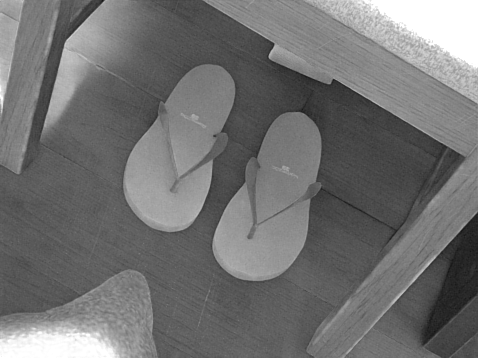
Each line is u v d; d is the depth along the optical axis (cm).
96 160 113.8
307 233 116.7
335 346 104.4
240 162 119.8
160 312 105.3
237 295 109.2
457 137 78.9
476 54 72.4
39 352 86.5
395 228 121.0
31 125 102.7
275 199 116.4
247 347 106.0
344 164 124.4
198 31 130.0
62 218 108.2
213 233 112.9
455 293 110.9
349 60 78.5
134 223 110.6
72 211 109.1
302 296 111.6
